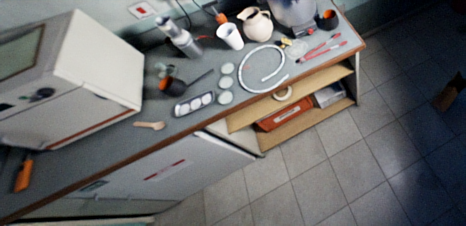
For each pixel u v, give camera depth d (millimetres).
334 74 1353
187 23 1227
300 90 1316
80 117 854
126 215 1541
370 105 1801
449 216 1346
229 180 1597
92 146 920
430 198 1407
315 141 1687
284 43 1078
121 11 1053
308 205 1458
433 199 1402
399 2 2042
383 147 1609
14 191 849
